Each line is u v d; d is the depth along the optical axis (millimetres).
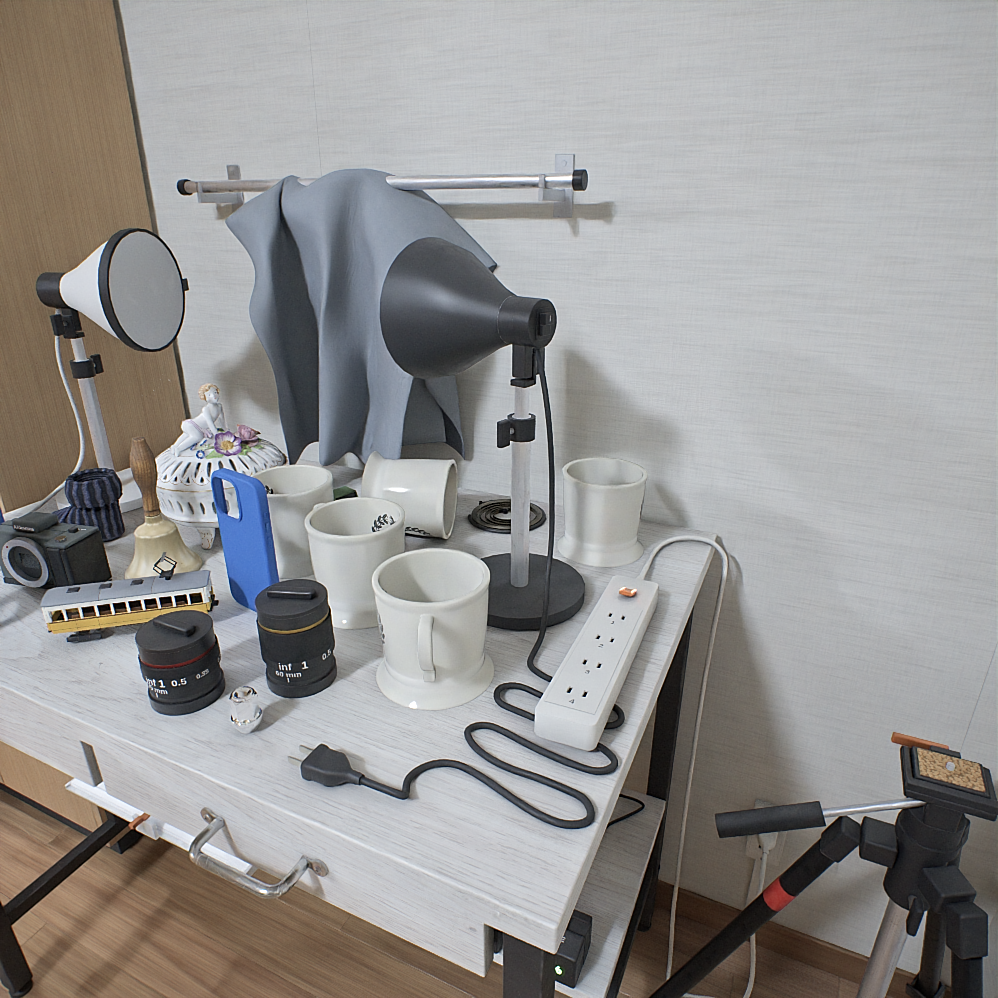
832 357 770
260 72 942
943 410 742
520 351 636
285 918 1159
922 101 657
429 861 442
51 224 964
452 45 822
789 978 1067
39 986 1051
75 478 845
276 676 585
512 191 855
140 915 1161
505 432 648
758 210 749
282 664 574
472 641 574
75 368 905
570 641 667
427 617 538
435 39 828
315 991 1049
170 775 529
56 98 940
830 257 736
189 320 1162
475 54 815
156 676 552
